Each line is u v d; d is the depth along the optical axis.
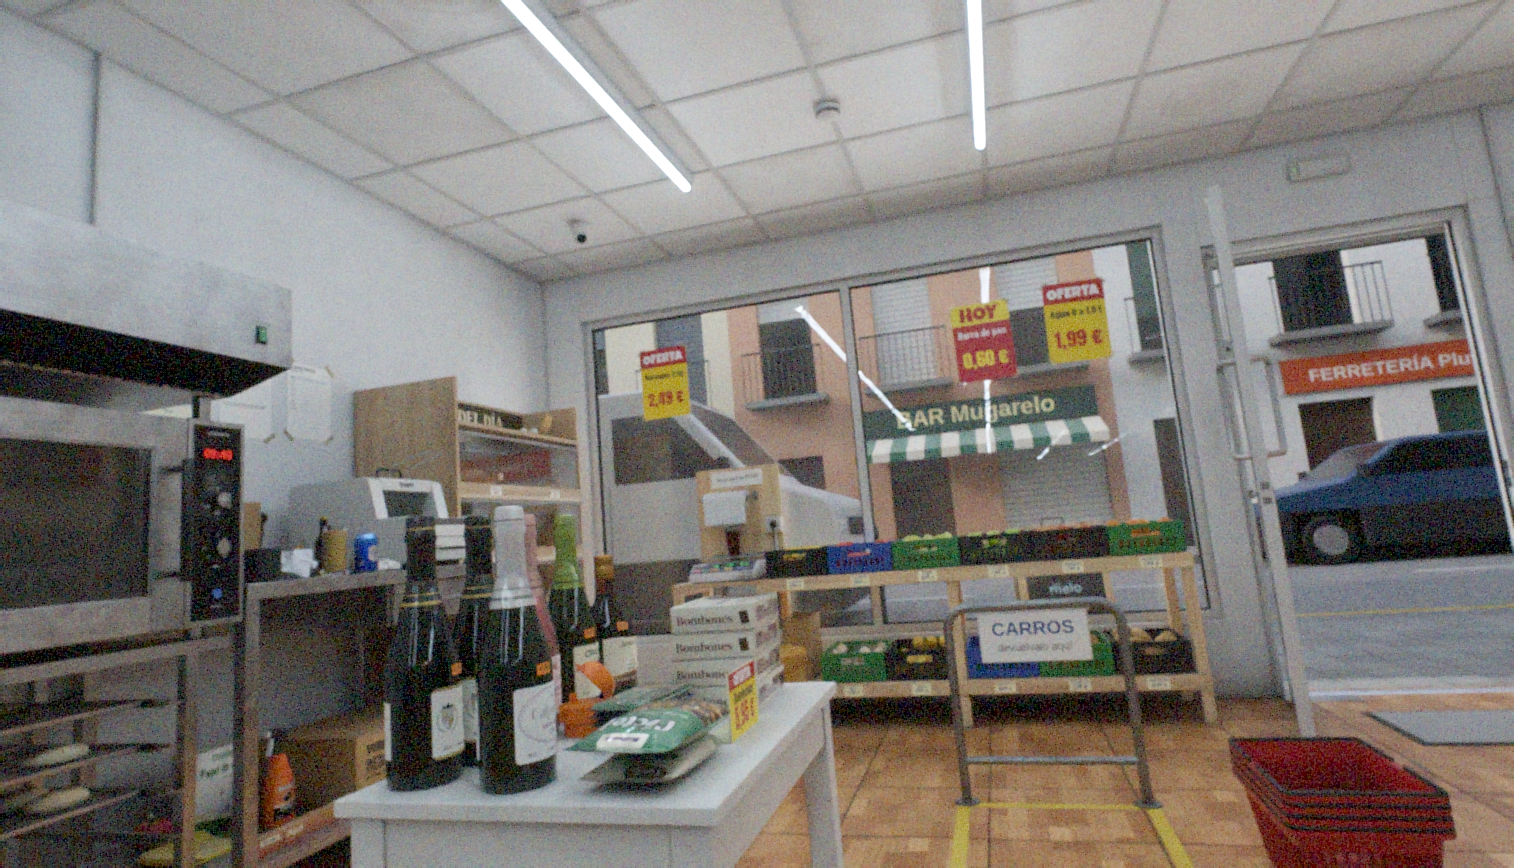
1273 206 3.839
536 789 0.883
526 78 2.834
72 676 2.239
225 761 2.354
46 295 1.508
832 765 1.318
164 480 1.833
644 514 7.607
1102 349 4.050
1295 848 1.688
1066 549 3.517
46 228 1.522
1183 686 3.292
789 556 3.900
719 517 4.324
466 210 3.866
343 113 2.957
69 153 2.397
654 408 4.734
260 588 2.033
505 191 3.699
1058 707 3.741
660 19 2.574
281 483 2.975
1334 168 3.747
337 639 3.136
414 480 2.996
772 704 1.222
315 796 2.462
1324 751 1.993
